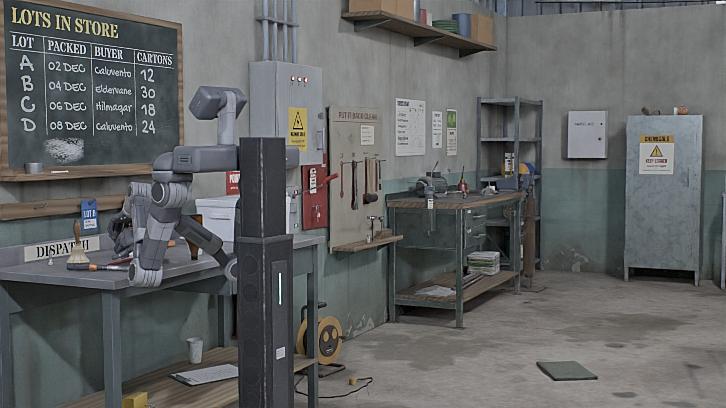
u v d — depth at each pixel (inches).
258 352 107.57
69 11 136.56
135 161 151.58
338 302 225.52
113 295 114.95
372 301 244.51
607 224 342.72
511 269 310.27
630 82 335.37
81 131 139.67
